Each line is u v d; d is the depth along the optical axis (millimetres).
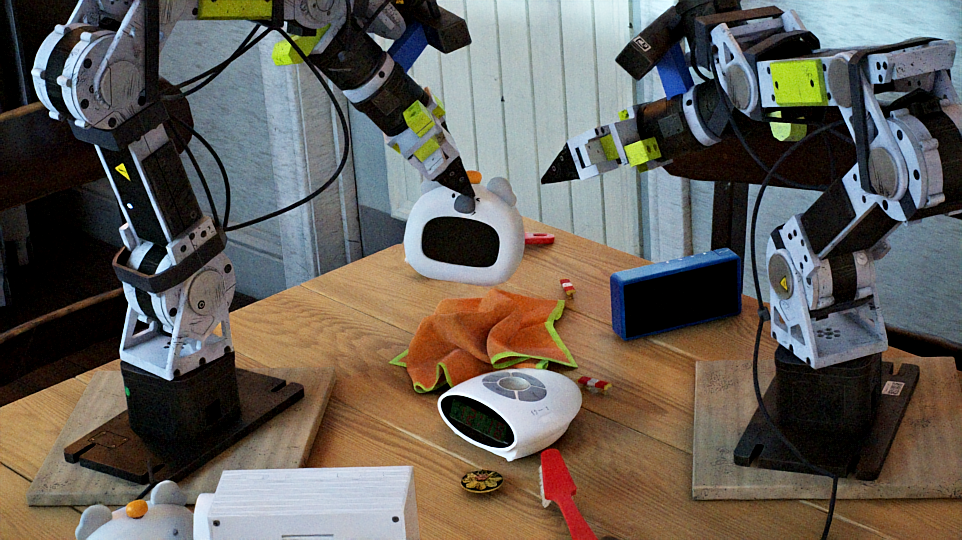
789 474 1928
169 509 1794
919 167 1715
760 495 1917
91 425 2114
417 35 2130
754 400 2059
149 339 2078
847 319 2005
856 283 1939
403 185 3995
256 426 2080
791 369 1961
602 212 3658
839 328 1989
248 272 4232
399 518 1653
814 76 1829
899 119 1739
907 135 1723
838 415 1964
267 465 2014
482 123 3792
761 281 3317
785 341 1979
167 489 1798
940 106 1749
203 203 4293
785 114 1976
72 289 4349
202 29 4102
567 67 3599
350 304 2358
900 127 1730
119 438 2063
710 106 2034
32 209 4724
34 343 2629
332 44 2087
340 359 2238
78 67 1870
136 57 1901
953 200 1741
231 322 2339
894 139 1738
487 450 2039
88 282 4375
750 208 3283
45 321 2638
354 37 2088
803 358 1954
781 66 1878
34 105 2598
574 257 2427
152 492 1795
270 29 2003
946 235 3043
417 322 2304
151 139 1943
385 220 4069
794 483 1913
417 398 2146
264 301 2382
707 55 1995
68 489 2001
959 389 2048
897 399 2018
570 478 1924
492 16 3684
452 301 2285
